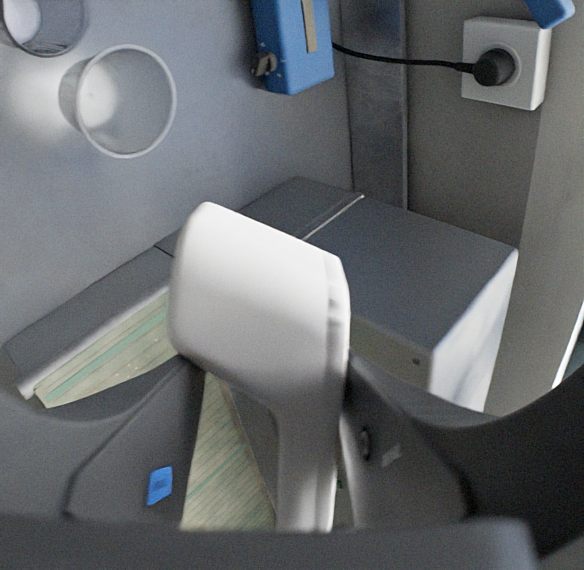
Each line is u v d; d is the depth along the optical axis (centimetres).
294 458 12.4
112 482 6.4
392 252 45.7
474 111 53.2
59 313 41.9
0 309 38.5
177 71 43.1
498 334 49.9
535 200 54.0
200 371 13.3
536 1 29.6
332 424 11.9
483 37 43.8
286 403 11.7
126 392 8.6
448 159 59.6
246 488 66.0
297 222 52.0
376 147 64.5
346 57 59.2
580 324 65.9
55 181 38.4
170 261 45.9
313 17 46.1
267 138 55.1
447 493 5.8
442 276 42.1
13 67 32.2
